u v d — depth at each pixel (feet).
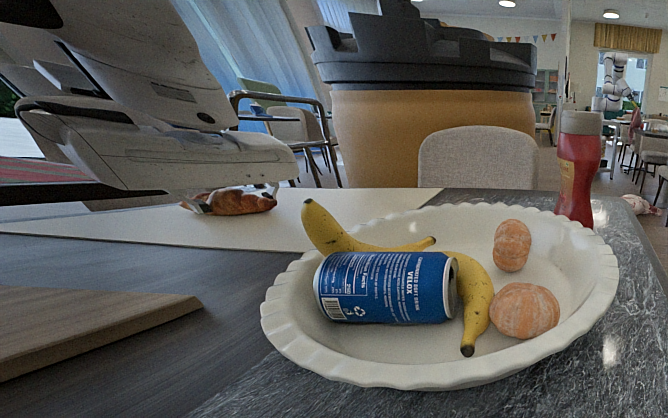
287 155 1.644
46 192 1.767
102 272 1.050
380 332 0.850
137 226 1.376
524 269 1.214
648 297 1.145
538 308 0.787
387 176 3.640
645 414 0.714
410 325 0.888
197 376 0.693
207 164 1.414
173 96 1.221
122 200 3.366
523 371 0.807
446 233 1.322
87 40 1.109
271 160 1.608
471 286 0.892
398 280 0.766
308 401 0.652
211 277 1.063
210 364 0.724
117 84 1.176
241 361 0.737
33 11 1.033
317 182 6.169
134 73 1.164
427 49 2.957
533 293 0.807
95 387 0.668
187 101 1.245
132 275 1.044
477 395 0.729
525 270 1.208
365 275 0.755
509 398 0.730
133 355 0.743
